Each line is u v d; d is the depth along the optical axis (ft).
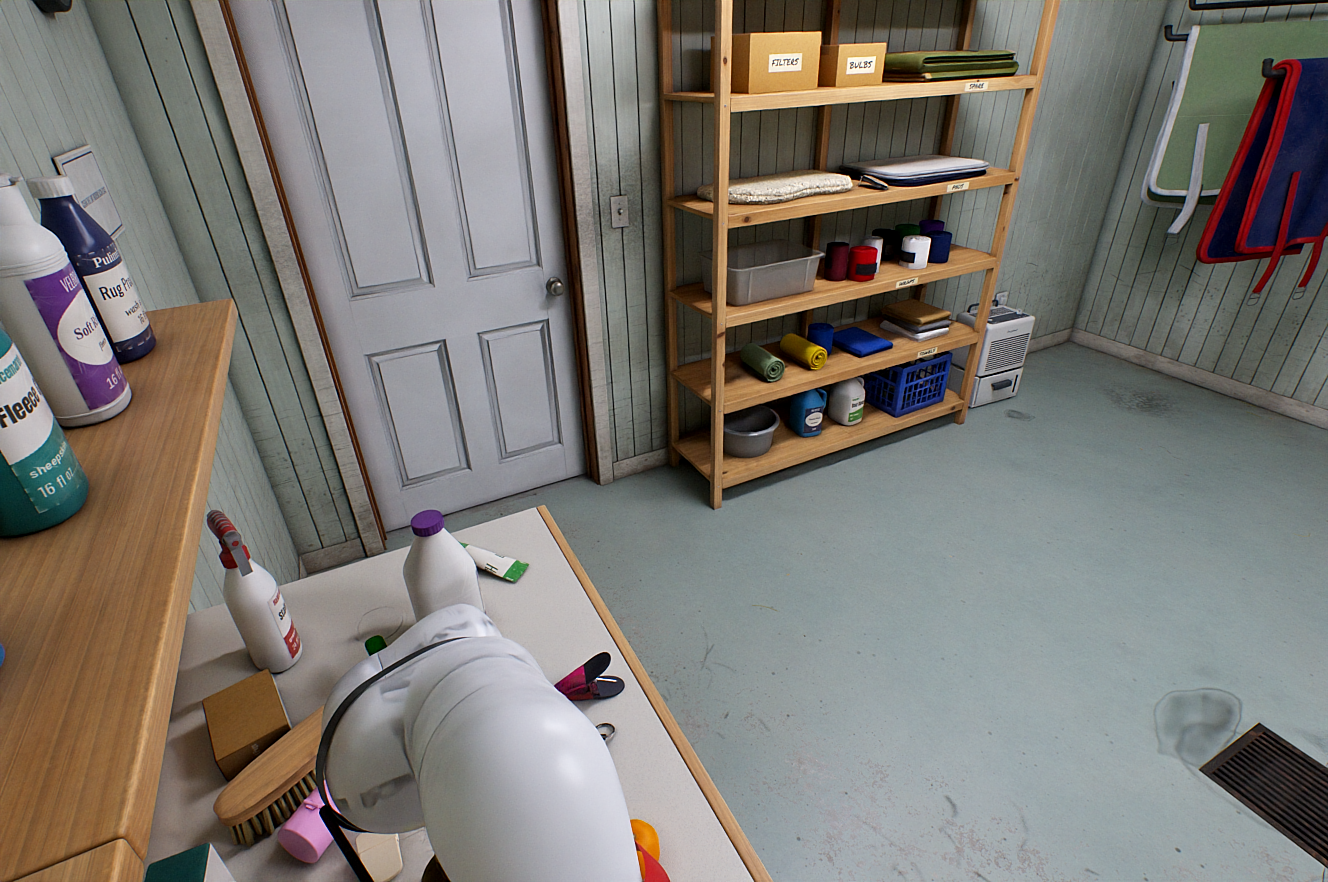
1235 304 11.135
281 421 7.404
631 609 7.606
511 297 8.347
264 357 7.046
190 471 1.745
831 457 10.272
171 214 6.167
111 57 5.535
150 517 1.571
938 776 5.750
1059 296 13.073
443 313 8.045
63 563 1.433
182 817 2.676
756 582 7.921
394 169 7.145
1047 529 8.588
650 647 7.110
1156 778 5.667
